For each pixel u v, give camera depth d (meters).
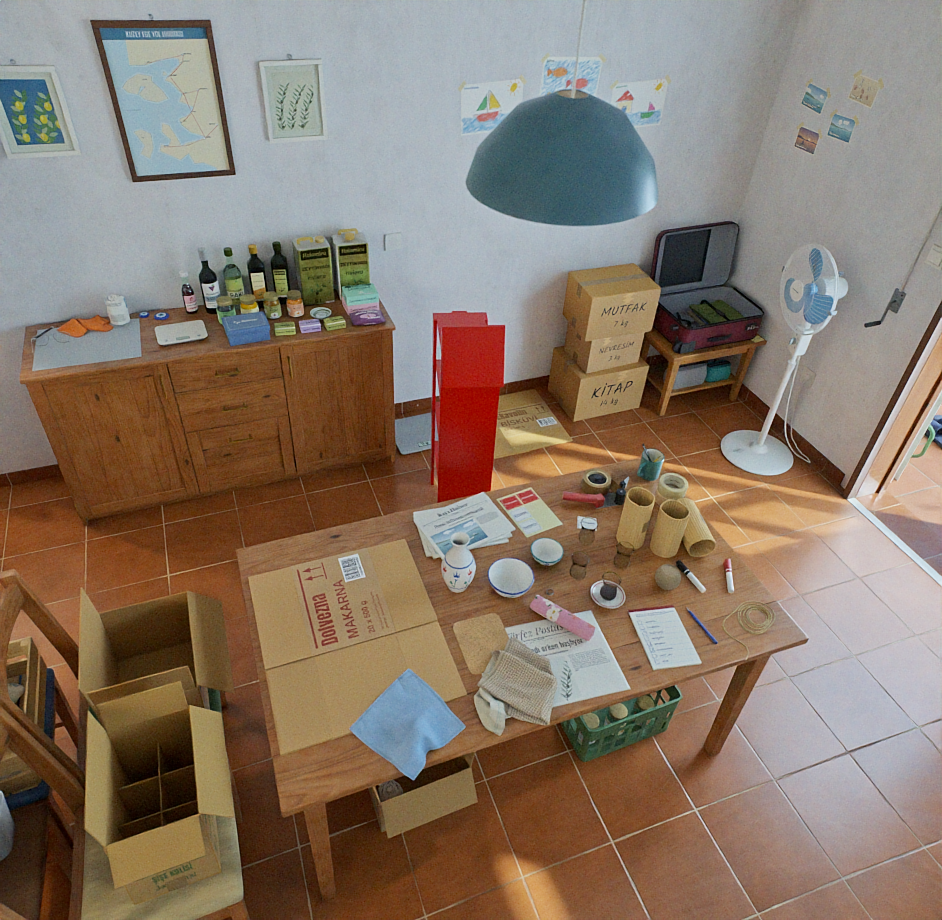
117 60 2.844
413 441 4.101
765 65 3.798
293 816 2.600
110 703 1.937
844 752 2.865
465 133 3.466
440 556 2.492
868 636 3.274
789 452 4.163
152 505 3.680
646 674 2.205
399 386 4.224
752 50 3.723
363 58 3.128
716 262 4.374
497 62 3.325
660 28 3.492
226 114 3.080
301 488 3.825
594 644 2.274
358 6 3.009
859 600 3.422
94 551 3.463
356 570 2.440
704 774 2.771
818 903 2.475
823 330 3.916
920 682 3.113
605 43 3.443
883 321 3.571
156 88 2.938
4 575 2.183
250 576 2.423
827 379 3.954
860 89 3.466
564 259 4.085
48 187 3.026
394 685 2.130
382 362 3.557
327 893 2.382
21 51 2.745
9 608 2.161
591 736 2.664
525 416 4.344
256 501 3.742
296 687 2.115
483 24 3.211
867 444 3.732
